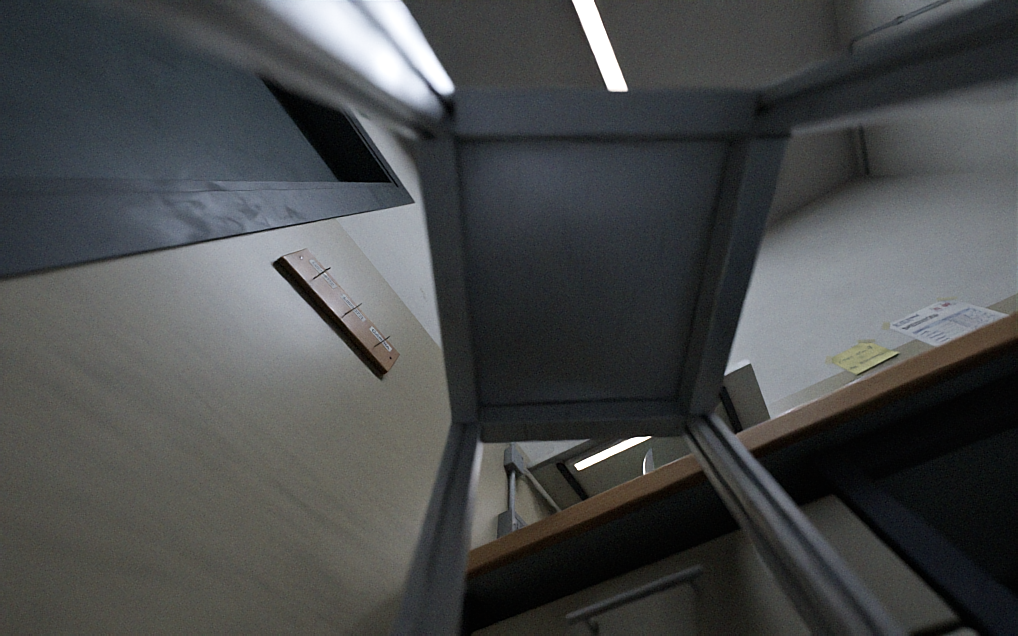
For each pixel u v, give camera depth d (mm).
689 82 1803
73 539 262
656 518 473
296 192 734
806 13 1703
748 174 308
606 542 490
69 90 567
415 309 980
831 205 1938
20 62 523
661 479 459
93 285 350
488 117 281
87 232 362
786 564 268
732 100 283
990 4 146
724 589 368
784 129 261
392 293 906
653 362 432
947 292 1128
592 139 320
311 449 475
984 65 148
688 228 364
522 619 454
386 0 137
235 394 421
